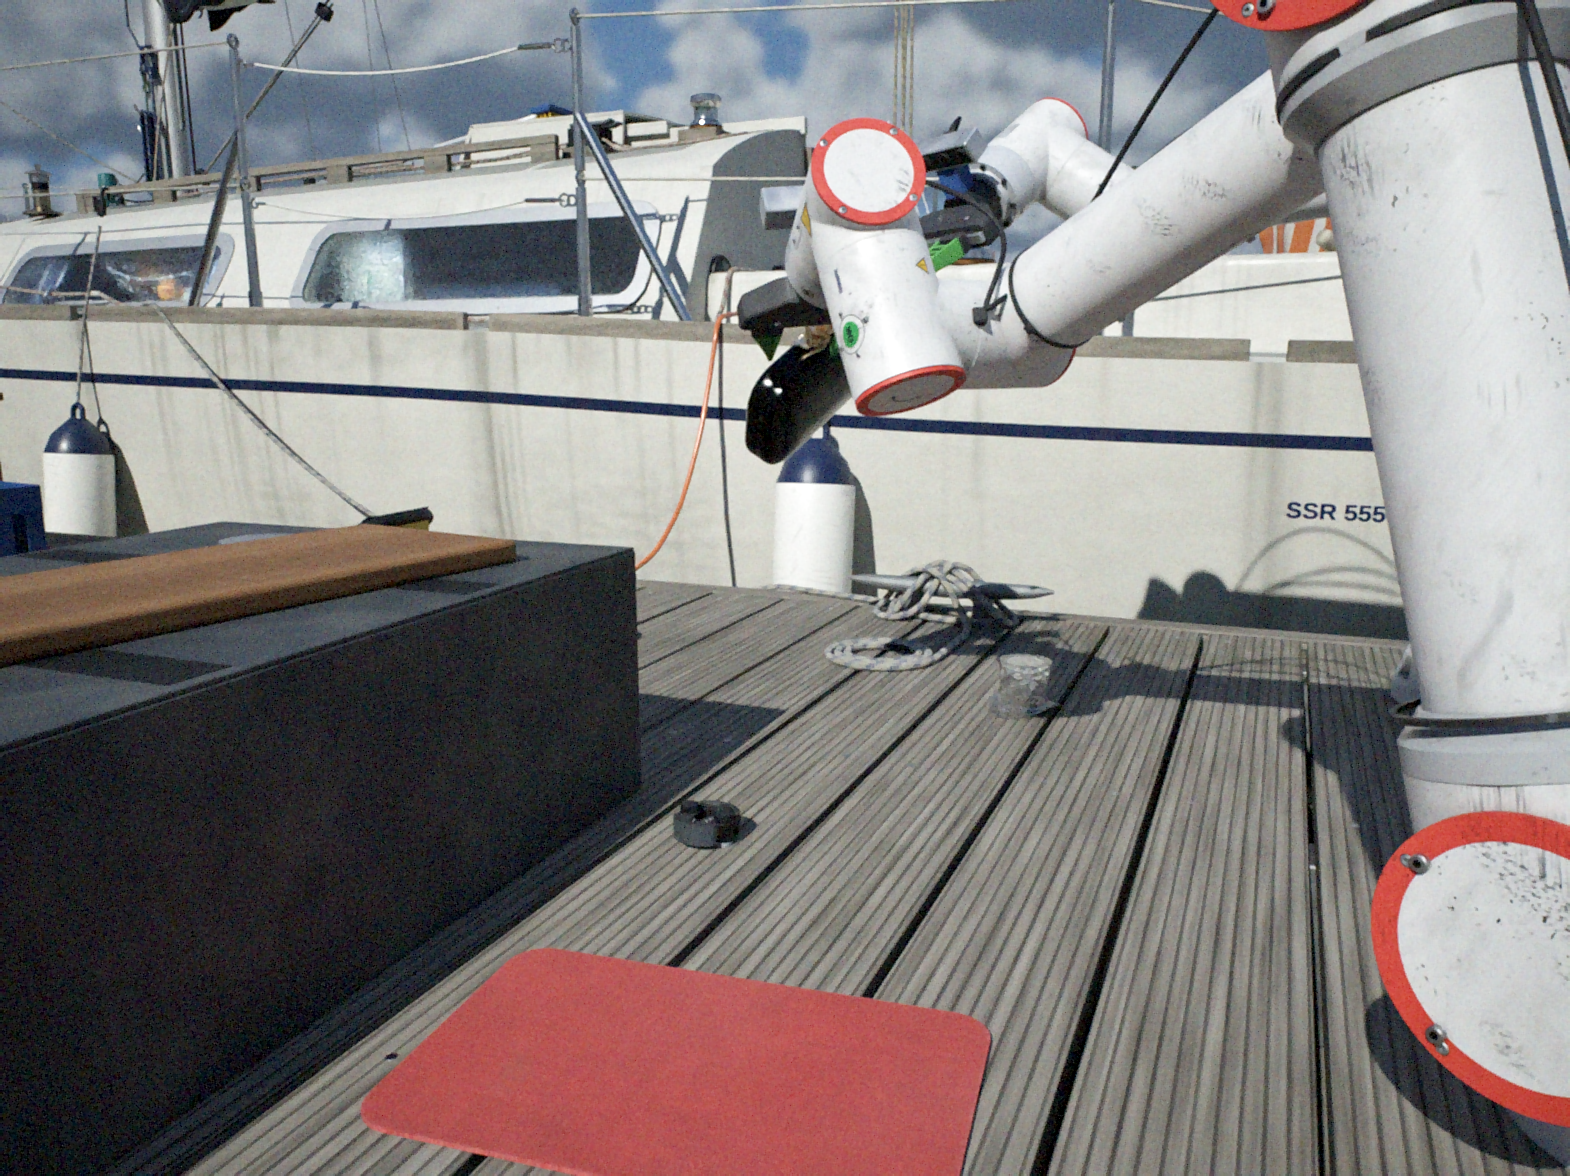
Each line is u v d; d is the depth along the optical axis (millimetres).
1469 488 446
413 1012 687
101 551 982
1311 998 699
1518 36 430
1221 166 676
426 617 745
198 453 2752
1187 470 2060
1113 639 1579
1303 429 2000
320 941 675
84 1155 541
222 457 2726
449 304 2813
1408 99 448
